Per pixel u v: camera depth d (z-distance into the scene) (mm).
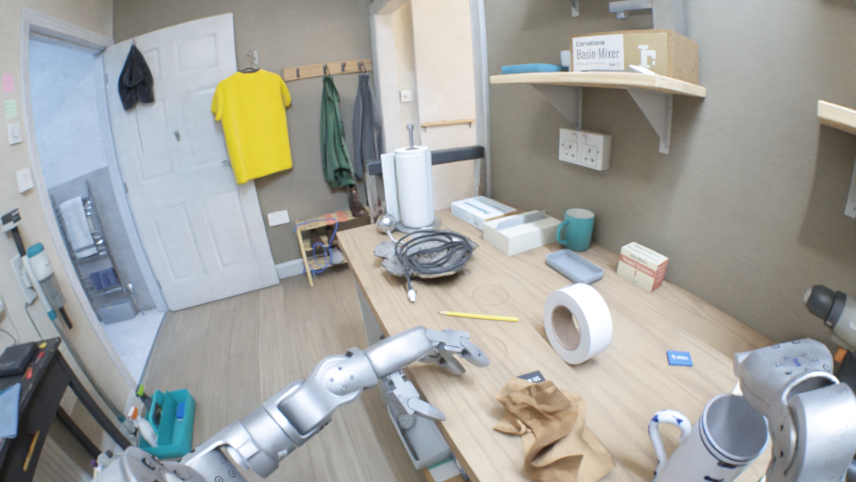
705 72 441
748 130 396
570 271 717
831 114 159
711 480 172
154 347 1638
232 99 1687
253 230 2156
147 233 1774
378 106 2288
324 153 2182
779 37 274
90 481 519
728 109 422
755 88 357
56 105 1209
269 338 1800
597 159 726
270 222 2260
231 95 1673
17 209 530
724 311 505
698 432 201
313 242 2255
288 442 267
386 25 2040
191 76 1608
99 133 1482
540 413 341
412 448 1068
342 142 2161
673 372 408
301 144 2204
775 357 151
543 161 959
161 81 1515
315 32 1949
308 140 2216
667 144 572
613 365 451
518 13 854
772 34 284
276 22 1807
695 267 566
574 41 563
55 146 1301
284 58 1932
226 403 1319
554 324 501
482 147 1168
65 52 1107
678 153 554
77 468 491
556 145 891
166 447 935
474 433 377
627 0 459
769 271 402
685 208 568
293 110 2094
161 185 1738
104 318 1771
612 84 459
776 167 360
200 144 1793
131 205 1694
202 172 1858
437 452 1069
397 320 610
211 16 1590
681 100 511
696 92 437
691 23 424
